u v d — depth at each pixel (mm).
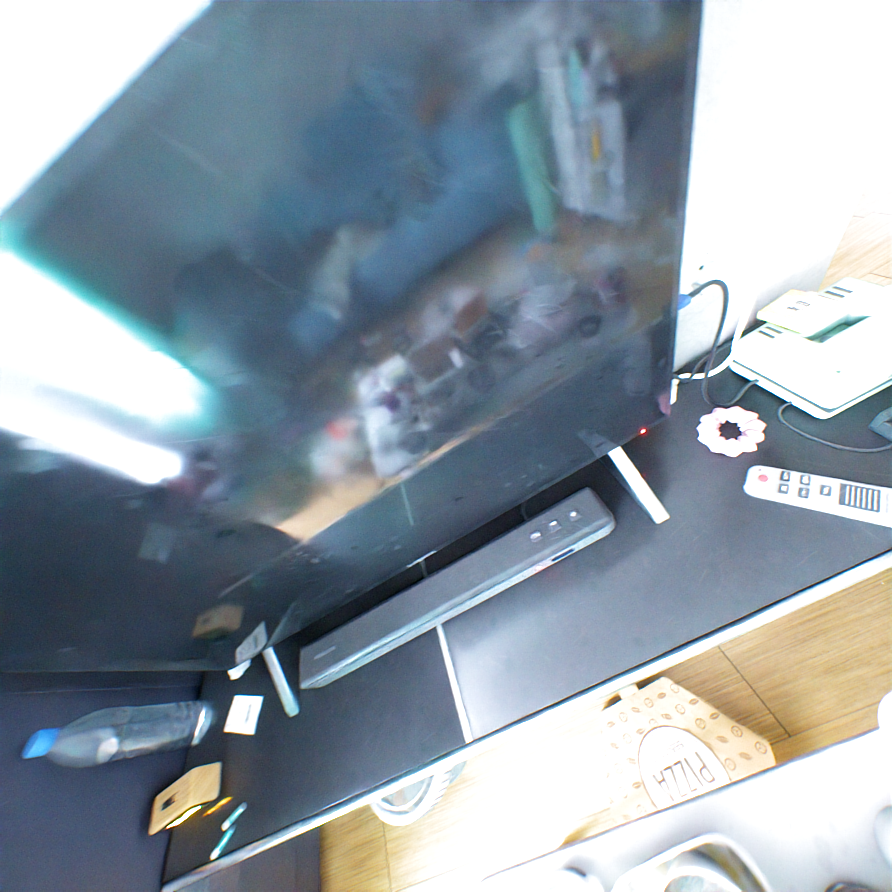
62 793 528
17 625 364
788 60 338
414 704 521
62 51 207
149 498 302
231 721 661
